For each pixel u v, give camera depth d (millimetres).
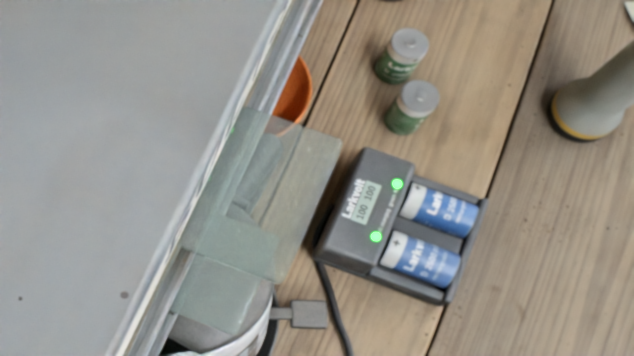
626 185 737
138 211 108
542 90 772
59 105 114
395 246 696
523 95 774
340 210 703
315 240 740
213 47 114
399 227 719
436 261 689
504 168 753
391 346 715
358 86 790
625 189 736
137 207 109
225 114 112
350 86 791
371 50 800
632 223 726
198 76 113
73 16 118
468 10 804
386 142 771
